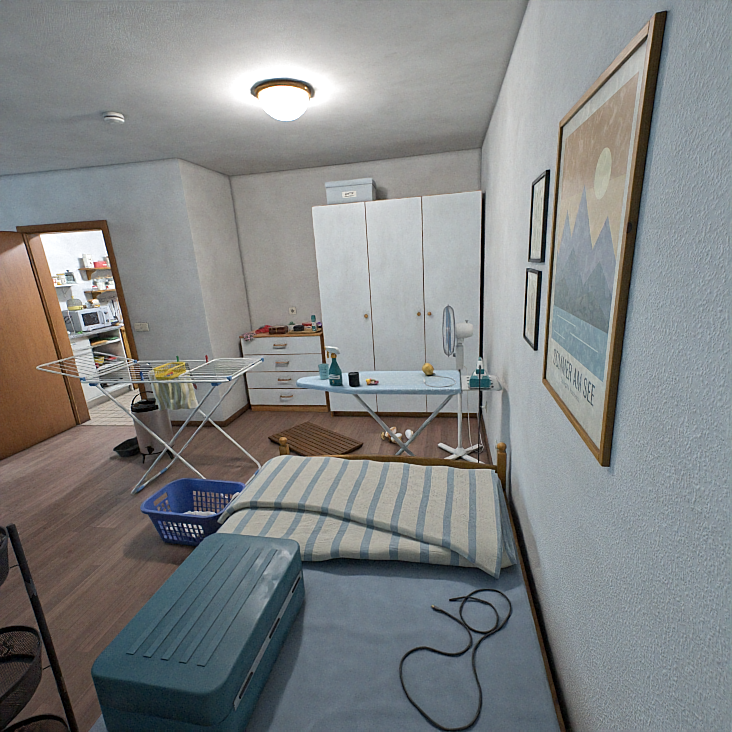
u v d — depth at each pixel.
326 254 3.767
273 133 2.998
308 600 1.431
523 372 1.723
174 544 2.452
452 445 3.452
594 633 0.922
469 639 1.255
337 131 3.041
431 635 1.273
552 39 1.254
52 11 1.524
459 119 2.963
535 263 1.474
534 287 1.460
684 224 0.553
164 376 2.680
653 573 0.648
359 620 1.345
